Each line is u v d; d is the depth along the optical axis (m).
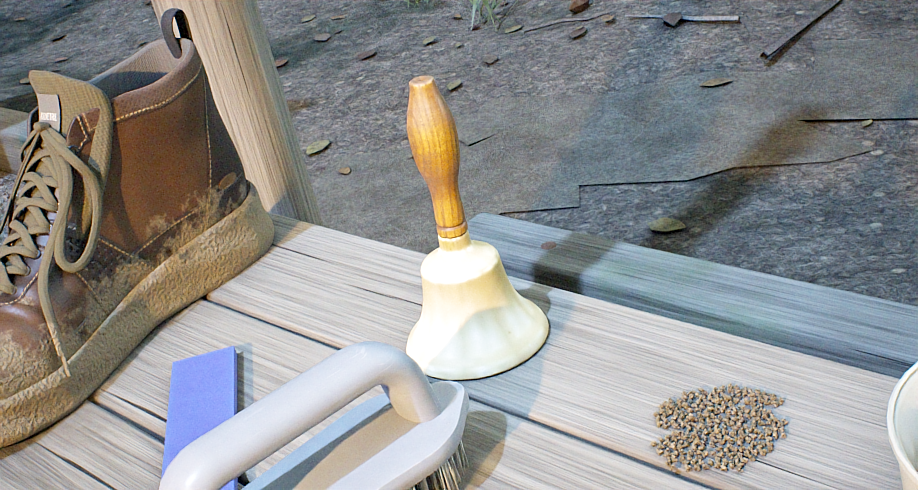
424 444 0.498
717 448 0.506
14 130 2.394
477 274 0.592
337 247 0.776
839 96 1.893
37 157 0.684
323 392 0.469
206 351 0.685
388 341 0.651
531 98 2.176
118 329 0.691
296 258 0.774
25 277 0.662
